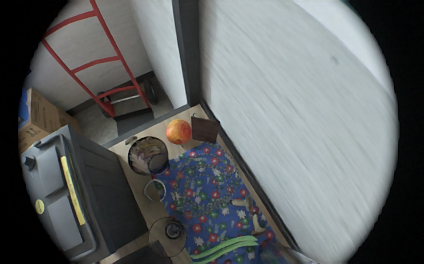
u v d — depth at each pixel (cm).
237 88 29.5
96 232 21.8
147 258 27.3
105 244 21.3
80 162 26.4
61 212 21.9
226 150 48.1
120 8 101.0
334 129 15.5
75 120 147.0
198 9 26.0
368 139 12.5
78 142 29.3
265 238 39.7
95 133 148.2
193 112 52.4
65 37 94.8
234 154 45.4
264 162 34.0
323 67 13.6
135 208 39.1
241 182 44.8
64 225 21.2
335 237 22.3
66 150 25.4
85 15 66.8
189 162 46.4
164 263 32.6
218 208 42.2
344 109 13.6
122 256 37.0
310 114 17.5
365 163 13.6
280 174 30.1
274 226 40.9
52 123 109.5
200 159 46.8
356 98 12.1
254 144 34.2
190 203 42.4
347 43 7.9
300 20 13.2
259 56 20.5
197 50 34.0
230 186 44.3
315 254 30.8
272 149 28.6
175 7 25.3
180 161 46.4
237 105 32.7
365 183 14.3
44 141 25.7
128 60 140.1
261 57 20.2
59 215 21.7
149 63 155.4
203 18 27.9
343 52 11.4
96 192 26.8
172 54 60.5
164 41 62.0
